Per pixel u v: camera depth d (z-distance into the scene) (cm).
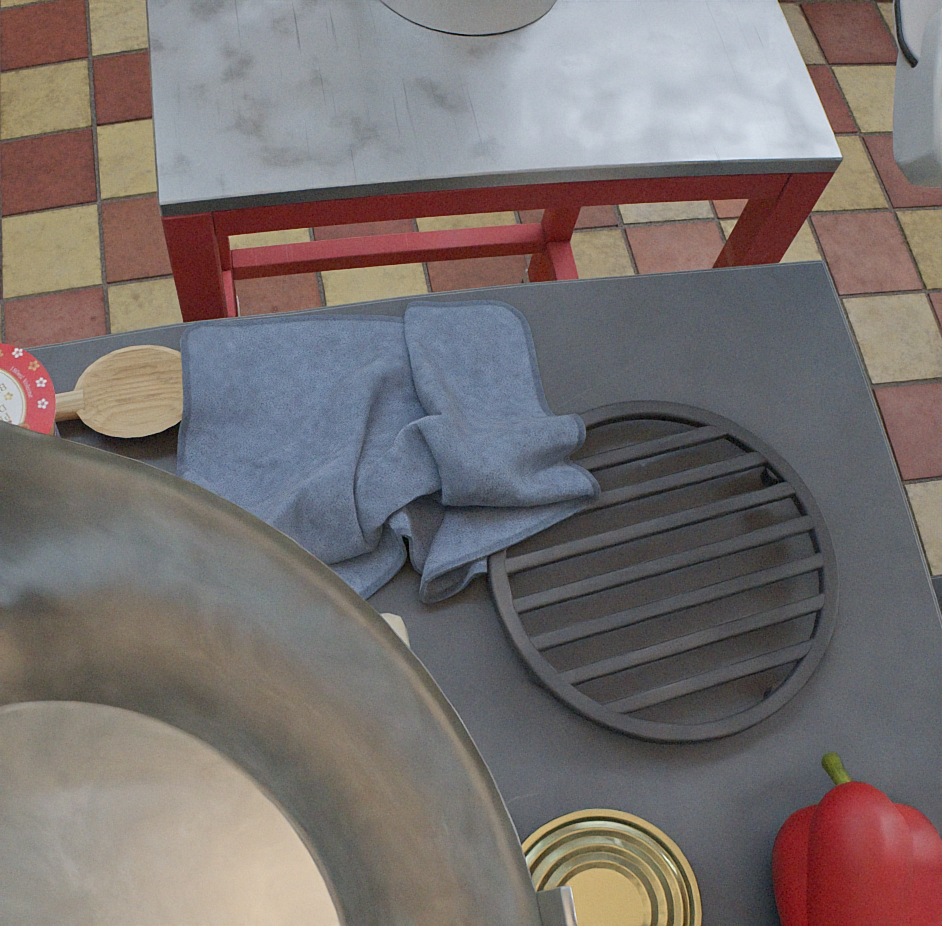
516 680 54.2
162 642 37.9
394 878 34.9
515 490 53.2
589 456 55.8
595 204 73.6
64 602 37.6
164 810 43.0
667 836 48.8
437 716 28.1
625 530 54.5
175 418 57.1
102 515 32.3
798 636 54.4
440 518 56.6
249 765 42.6
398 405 58.5
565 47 72.6
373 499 53.9
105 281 162.0
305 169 69.7
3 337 159.6
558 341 59.8
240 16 74.1
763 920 50.3
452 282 160.0
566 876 48.6
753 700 53.5
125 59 175.0
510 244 138.0
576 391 58.8
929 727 52.7
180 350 60.2
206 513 30.0
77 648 40.3
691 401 58.5
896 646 54.1
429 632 55.0
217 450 57.9
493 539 54.2
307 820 41.2
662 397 58.6
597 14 73.6
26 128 171.2
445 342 59.0
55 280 162.0
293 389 59.0
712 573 55.6
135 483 30.3
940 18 38.3
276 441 58.1
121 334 60.7
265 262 137.7
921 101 39.5
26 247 164.0
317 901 41.8
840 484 56.9
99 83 173.6
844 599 54.9
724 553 54.1
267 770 41.5
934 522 146.9
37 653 41.1
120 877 42.3
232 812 42.9
